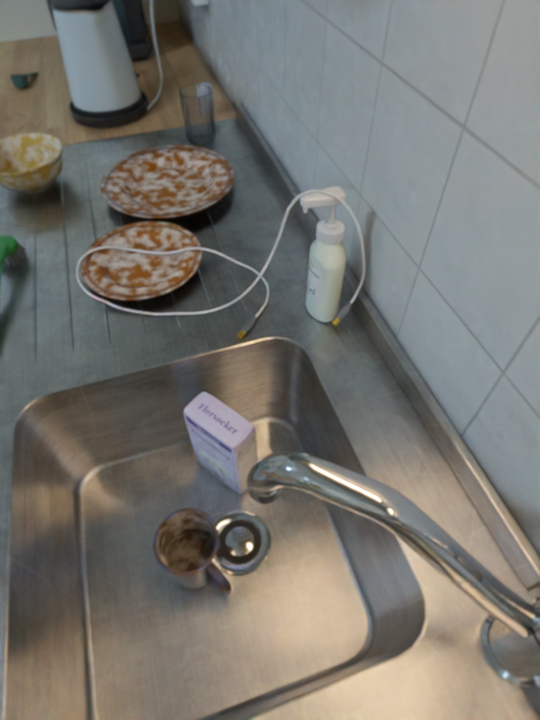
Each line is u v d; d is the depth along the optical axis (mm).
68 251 763
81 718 507
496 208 366
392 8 429
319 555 637
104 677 554
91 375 601
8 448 536
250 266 731
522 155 329
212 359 632
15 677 412
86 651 567
